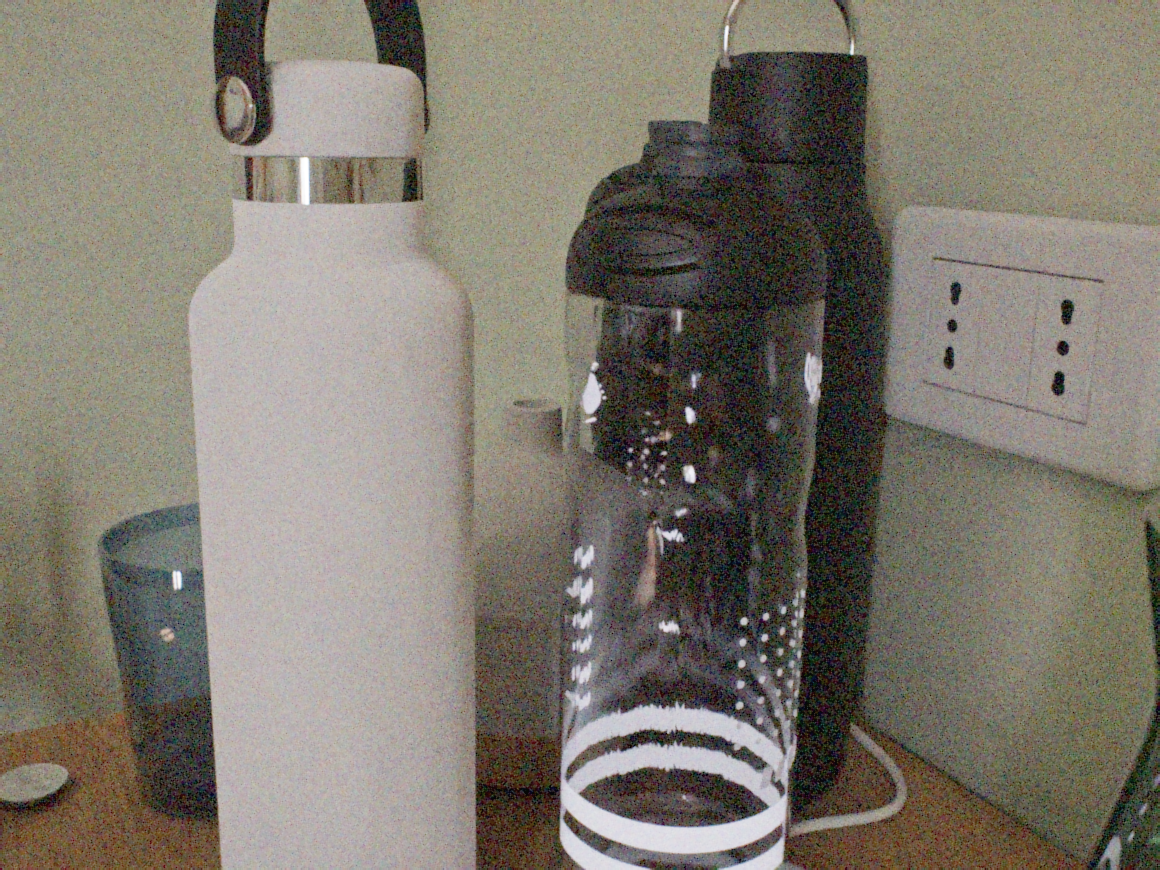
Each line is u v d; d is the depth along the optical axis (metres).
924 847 0.399
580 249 0.320
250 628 0.296
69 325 0.768
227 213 0.799
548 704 0.413
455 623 0.314
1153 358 0.346
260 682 0.299
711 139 0.316
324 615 0.291
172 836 0.397
